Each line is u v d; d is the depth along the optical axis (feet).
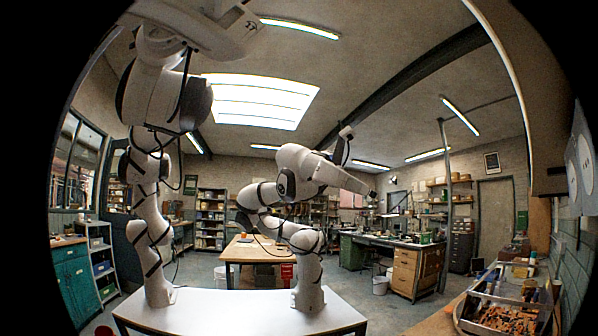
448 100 5.625
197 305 1.872
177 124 0.601
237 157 15.517
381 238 9.222
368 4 2.193
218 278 6.455
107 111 2.154
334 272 11.564
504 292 1.196
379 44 3.728
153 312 1.231
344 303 2.600
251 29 0.251
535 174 0.495
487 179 8.527
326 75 5.632
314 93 7.103
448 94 5.288
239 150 14.079
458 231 10.066
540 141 0.226
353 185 1.198
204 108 0.644
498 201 7.855
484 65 2.733
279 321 1.962
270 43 3.807
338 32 3.439
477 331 0.780
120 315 0.719
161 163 1.238
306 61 4.841
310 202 16.672
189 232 13.398
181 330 1.197
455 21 1.680
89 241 1.704
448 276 8.995
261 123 9.913
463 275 8.589
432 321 1.418
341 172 1.105
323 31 3.326
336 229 17.054
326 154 1.449
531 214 2.520
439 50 3.126
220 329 1.506
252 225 2.543
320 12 2.656
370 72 5.218
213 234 14.336
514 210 6.406
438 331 1.203
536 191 0.833
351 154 15.056
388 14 2.413
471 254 9.212
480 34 1.460
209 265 10.187
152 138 0.805
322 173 1.172
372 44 3.786
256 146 12.690
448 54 2.793
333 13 2.681
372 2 2.092
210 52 0.307
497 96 3.822
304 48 4.181
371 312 6.081
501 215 7.574
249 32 0.255
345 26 3.166
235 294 2.552
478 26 1.303
